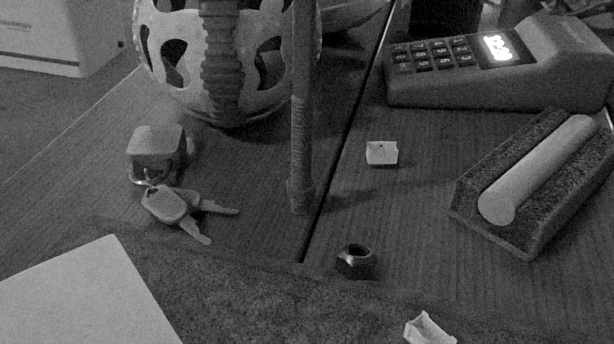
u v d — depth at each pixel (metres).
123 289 0.257
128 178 0.333
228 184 0.331
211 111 0.340
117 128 0.378
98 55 2.367
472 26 0.510
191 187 0.328
